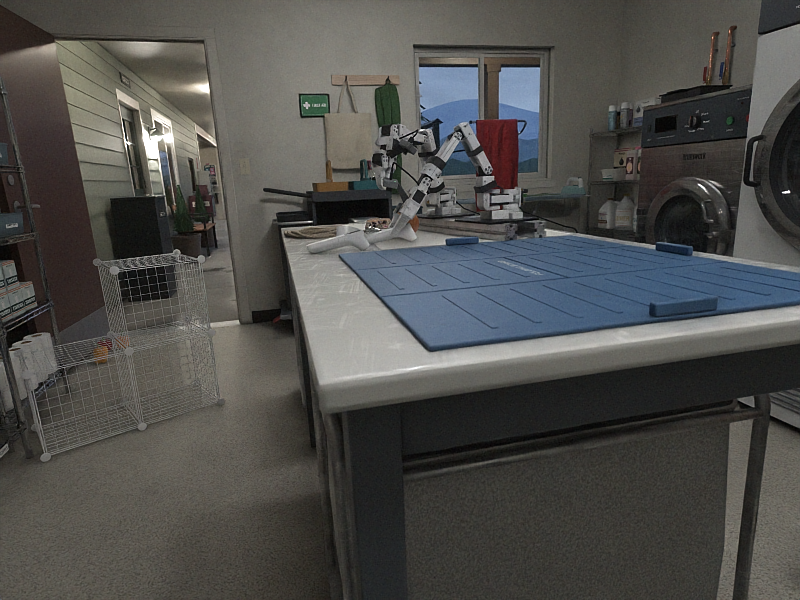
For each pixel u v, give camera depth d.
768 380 0.596
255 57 3.620
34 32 3.064
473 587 0.782
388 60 3.845
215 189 16.576
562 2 4.078
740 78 3.262
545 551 0.803
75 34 3.336
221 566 1.462
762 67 2.004
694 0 3.543
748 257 2.139
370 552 0.496
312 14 3.651
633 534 0.841
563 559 0.815
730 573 1.359
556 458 0.776
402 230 1.287
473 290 0.704
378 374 0.434
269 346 3.413
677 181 2.632
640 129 4.140
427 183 1.265
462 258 0.982
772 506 1.613
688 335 0.504
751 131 2.072
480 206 1.327
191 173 10.778
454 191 1.609
